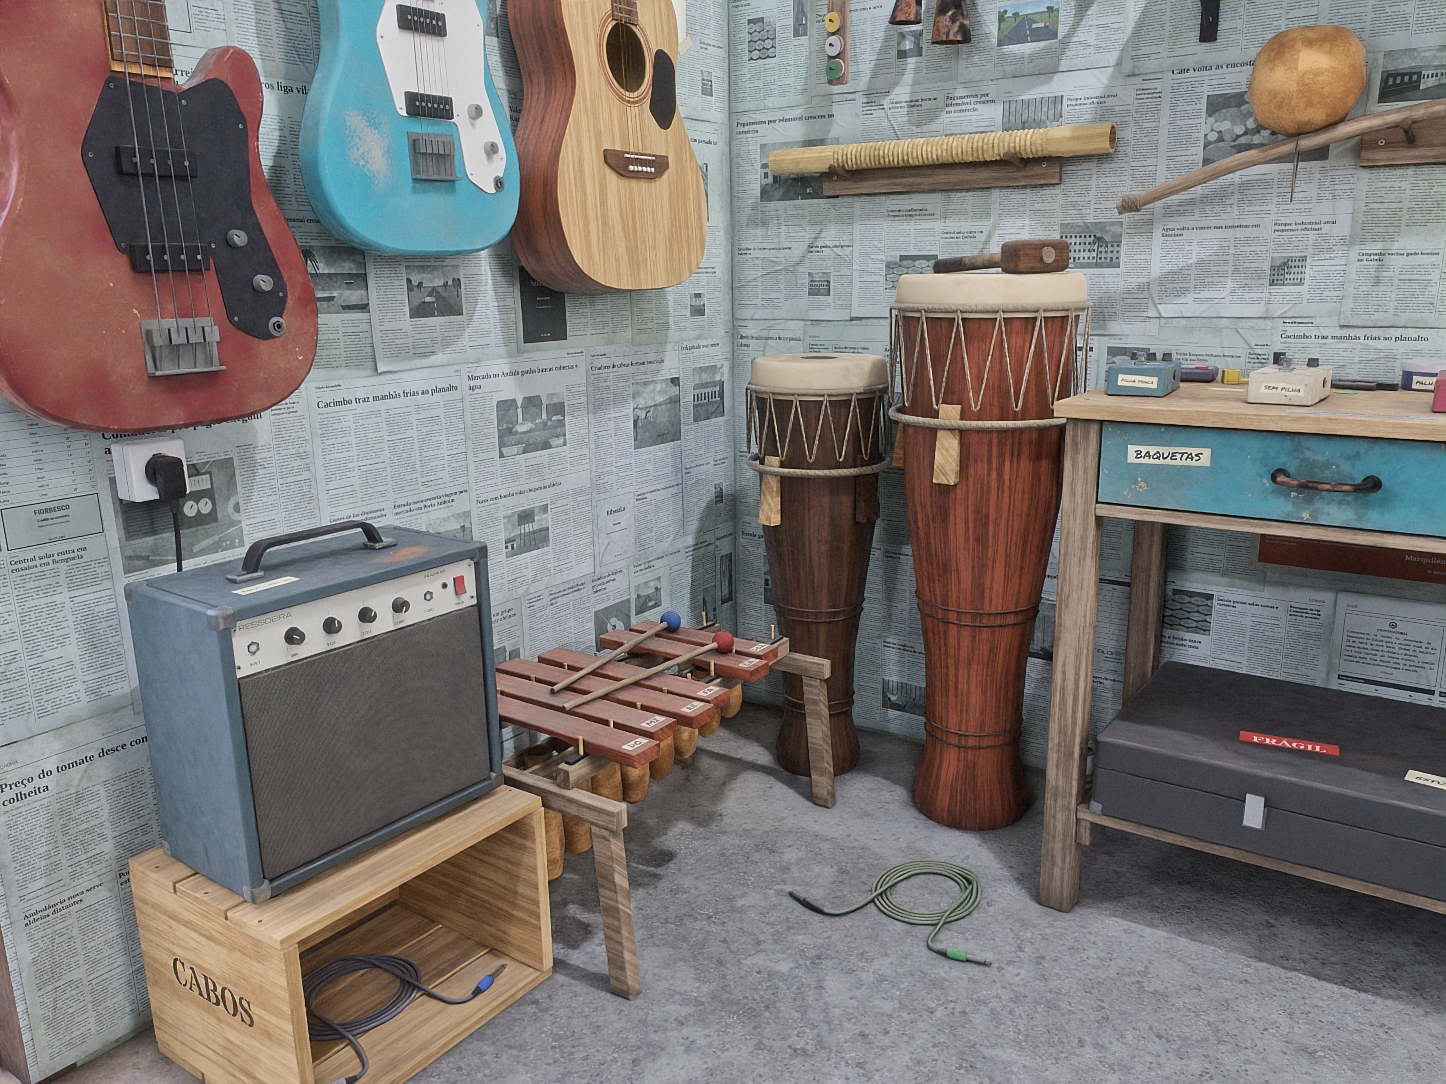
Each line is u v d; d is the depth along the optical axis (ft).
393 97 4.586
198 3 4.295
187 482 4.367
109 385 3.785
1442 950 5.040
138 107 3.756
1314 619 5.790
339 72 4.367
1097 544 4.991
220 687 3.728
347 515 5.144
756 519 7.662
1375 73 5.156
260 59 4.524
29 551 4.048
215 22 4.360
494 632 6.004
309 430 4.929
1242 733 5.097
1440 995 4.735
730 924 5.327
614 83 5.572
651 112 5.822
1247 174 5.536
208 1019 4.203
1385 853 4.496
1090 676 5.163
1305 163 5.388
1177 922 5.285
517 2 5.359
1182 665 5.962
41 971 4.267
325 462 5.014
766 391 6.230
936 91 6.338
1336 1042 4.462
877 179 6.582
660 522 7.072
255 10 4.484
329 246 4.891
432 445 5.499
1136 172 5.828
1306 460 4.373
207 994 4.162
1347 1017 4.607
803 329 7.138
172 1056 4.454
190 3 4.269
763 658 5.888
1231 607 6.011
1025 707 6.813
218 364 4.085
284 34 4.597
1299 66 4.921
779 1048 4.479
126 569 4.340
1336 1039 4.479
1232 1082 4.255
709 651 5.931
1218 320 5.755
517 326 5.855
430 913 5.305
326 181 4.371
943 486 5.684
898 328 5.682
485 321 5.675
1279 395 4.570
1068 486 4.932
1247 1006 4.685
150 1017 4.656
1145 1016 4.633
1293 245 5.488
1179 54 5.597
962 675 6.006
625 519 6.784
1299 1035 4.506
